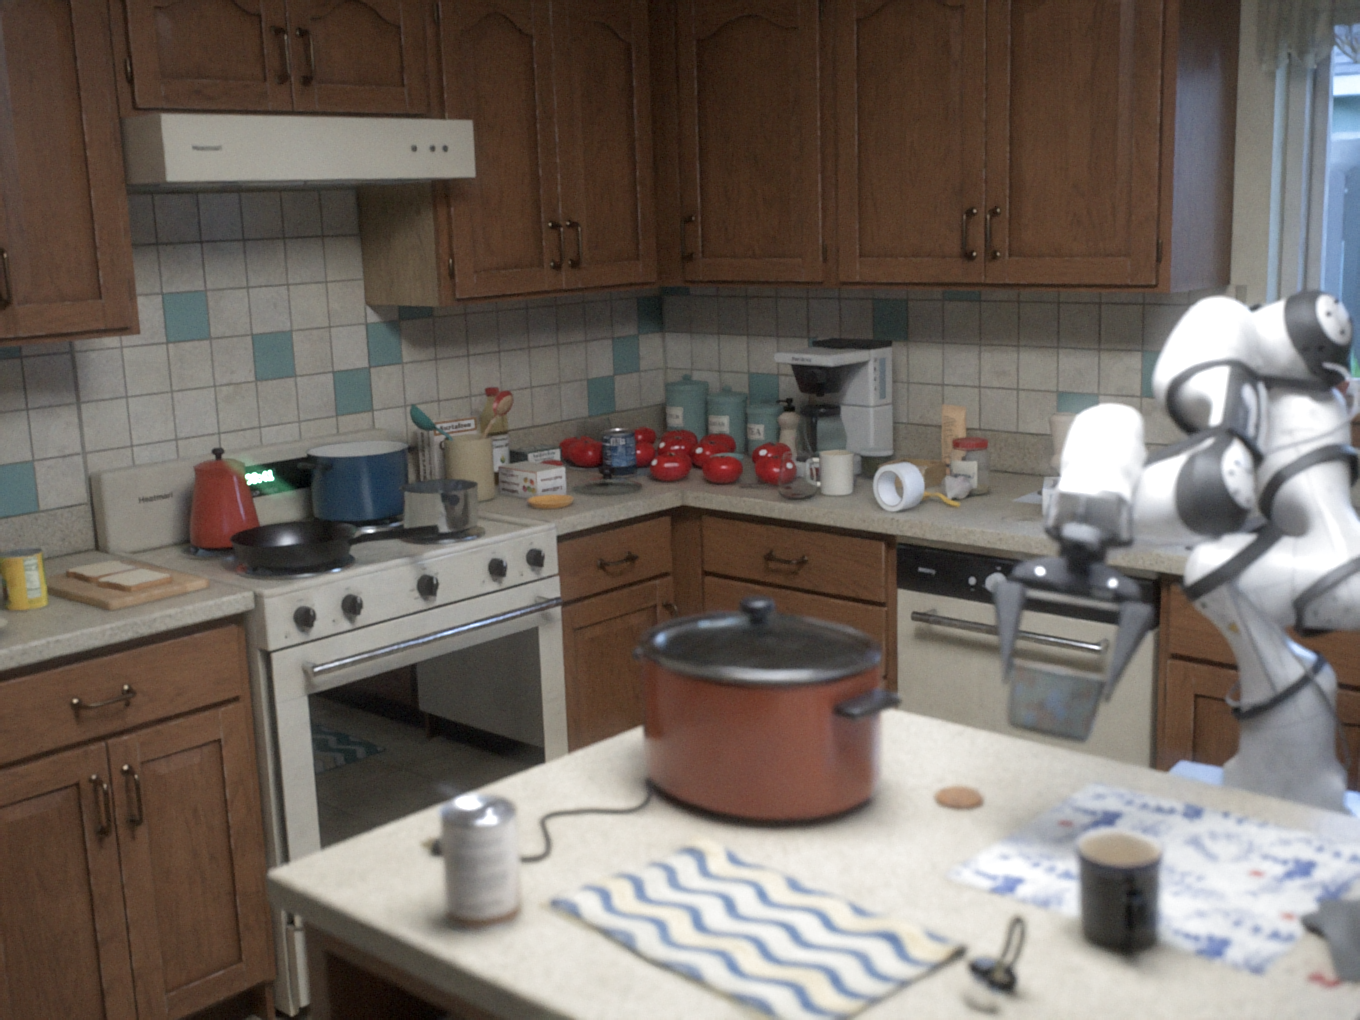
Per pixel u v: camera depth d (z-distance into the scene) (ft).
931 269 11.632
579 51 12.403
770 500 11.810
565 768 6.310
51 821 8.817
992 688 10.813
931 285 11.734
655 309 14.901
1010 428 12.595
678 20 12.883
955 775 6.086
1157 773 6.033
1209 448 5.607
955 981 4.492
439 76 11.457
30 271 9.304
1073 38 10.560
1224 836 5.413
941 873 5.211
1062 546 5.566
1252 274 11.065
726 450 13.260
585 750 6.511
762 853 5.421
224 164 9.715
